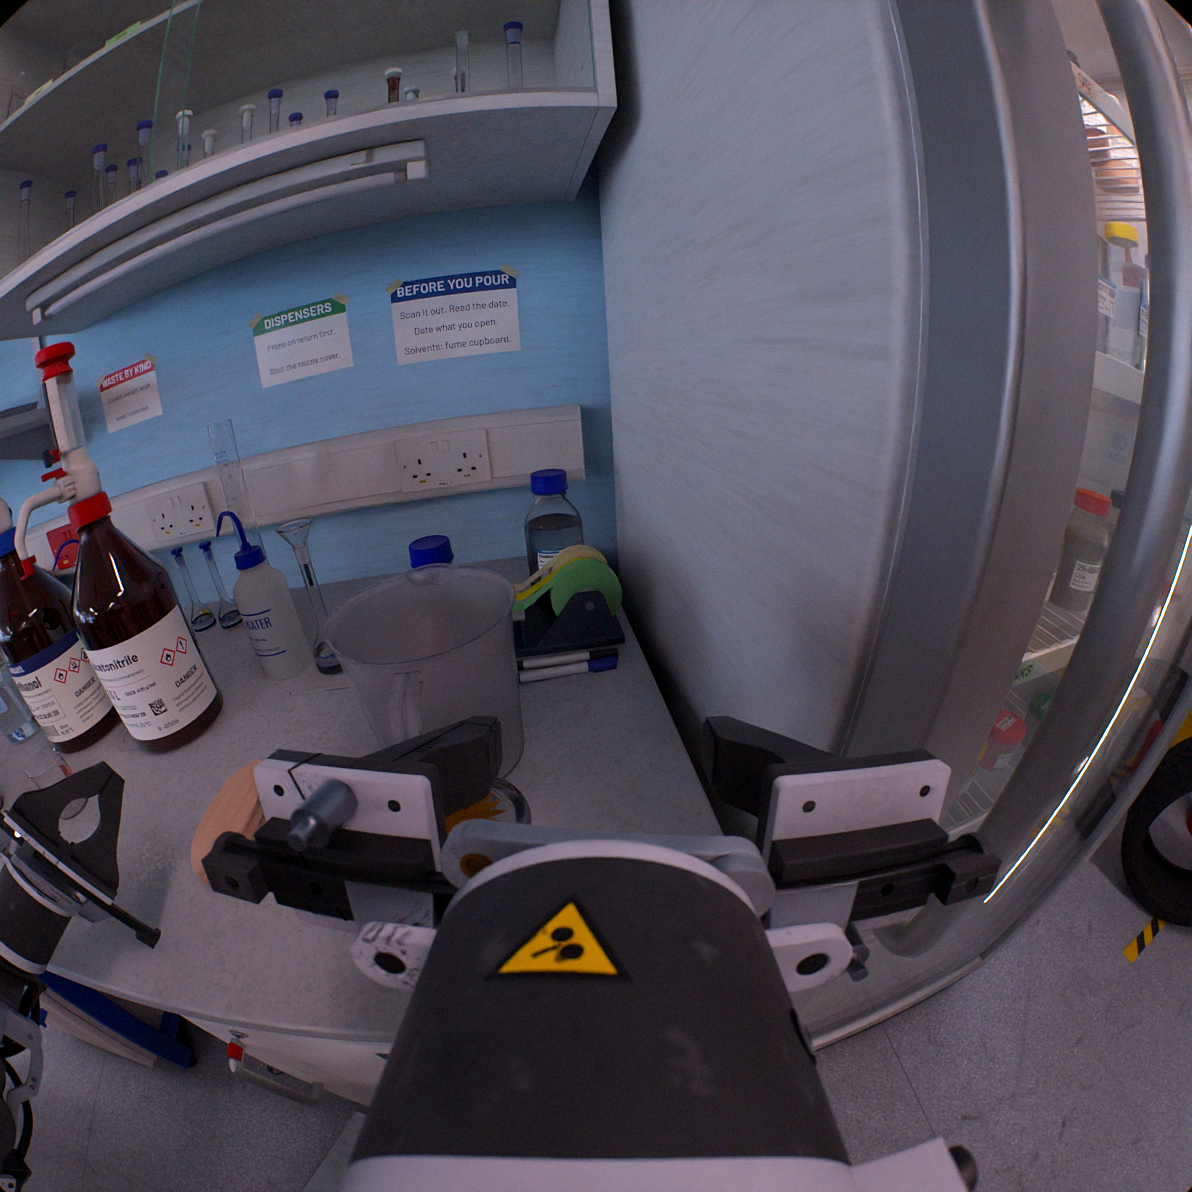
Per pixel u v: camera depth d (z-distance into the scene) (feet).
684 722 1.832
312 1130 1.865
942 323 0.432
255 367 2.118
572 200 2.007
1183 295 0.170
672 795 1.308
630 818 1.248
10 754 1.278
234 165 0.911
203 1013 0.672
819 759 0.397
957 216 0.348
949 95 0.265
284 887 0.276
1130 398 0.757
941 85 0.265
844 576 0.742
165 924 0.846
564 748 1.500
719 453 1.178
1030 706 1.791
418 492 2.459
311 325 2.091
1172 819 2.956
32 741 1.386
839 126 0.449
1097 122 0.523
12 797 1.067
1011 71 0.189
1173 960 1.712
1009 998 2.292
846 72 0.378
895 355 0.537
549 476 2.159
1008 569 0.474
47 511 2.076
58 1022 1.356
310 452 2.246
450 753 0.448
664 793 1.317
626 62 1.105
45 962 0.405
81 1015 1.342
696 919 0.172
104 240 0.924
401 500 2.466
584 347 2.419
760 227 0.747
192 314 1.877
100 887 0.568
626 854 0.208
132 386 1.945
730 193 0.808
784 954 0.216
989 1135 1.398
